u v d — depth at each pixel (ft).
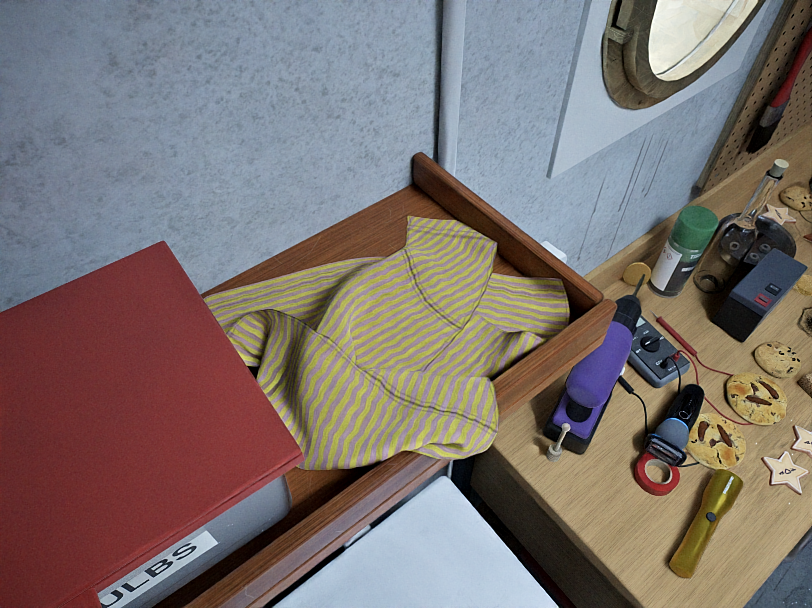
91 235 1.305
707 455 2.987
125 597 1.008
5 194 1.136
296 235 1.718
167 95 1.214
